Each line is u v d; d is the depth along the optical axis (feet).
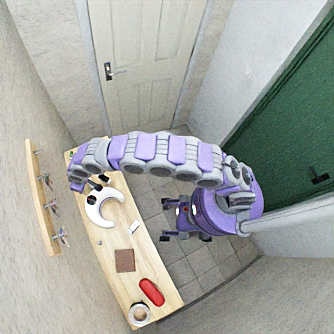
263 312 2.763
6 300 0.544
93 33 2.468
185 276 5.071
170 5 2.574
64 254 1.445
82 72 3.066
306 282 2.812
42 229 1.217
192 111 6.449
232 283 4.759
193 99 5.883
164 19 2.824
